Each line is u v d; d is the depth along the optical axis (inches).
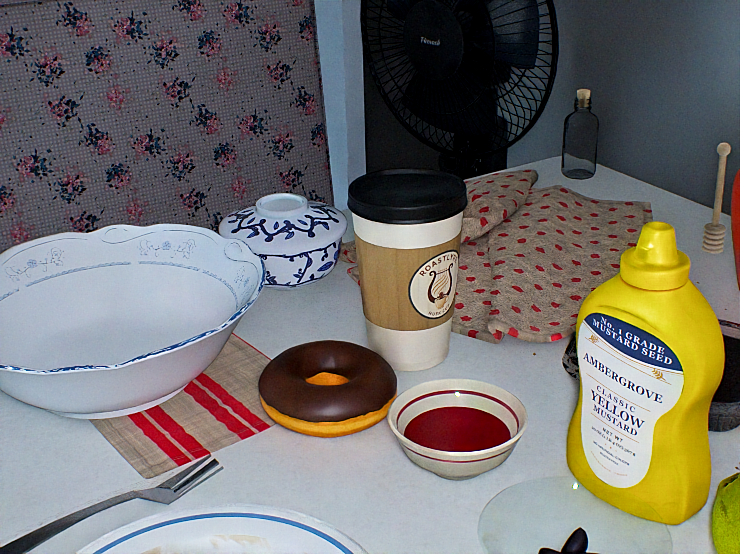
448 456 27.30
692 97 65.90
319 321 37.38
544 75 77.24
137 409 32.14
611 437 26.94
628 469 26.80
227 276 35.28
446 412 30.29
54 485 29.19
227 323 30.43
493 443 28.86
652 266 24.91
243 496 28.52
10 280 35.51
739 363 32.23
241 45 53.96
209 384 33.63
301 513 26.34
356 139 75.84
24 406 32.88
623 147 72.15
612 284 25.77
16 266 35.86
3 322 34.65
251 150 55.63
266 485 28.93
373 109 98.98
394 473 29.26
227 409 32.33
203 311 35.70
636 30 68.49
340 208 78.75
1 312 34.77
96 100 51.06
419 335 33.42
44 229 51.42
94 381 29.21
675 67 66.47
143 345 35.04
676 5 65.17
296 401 30.19
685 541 26.40
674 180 68.92
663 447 25.95
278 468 29.61
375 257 32.36
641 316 24.88
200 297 36.00
